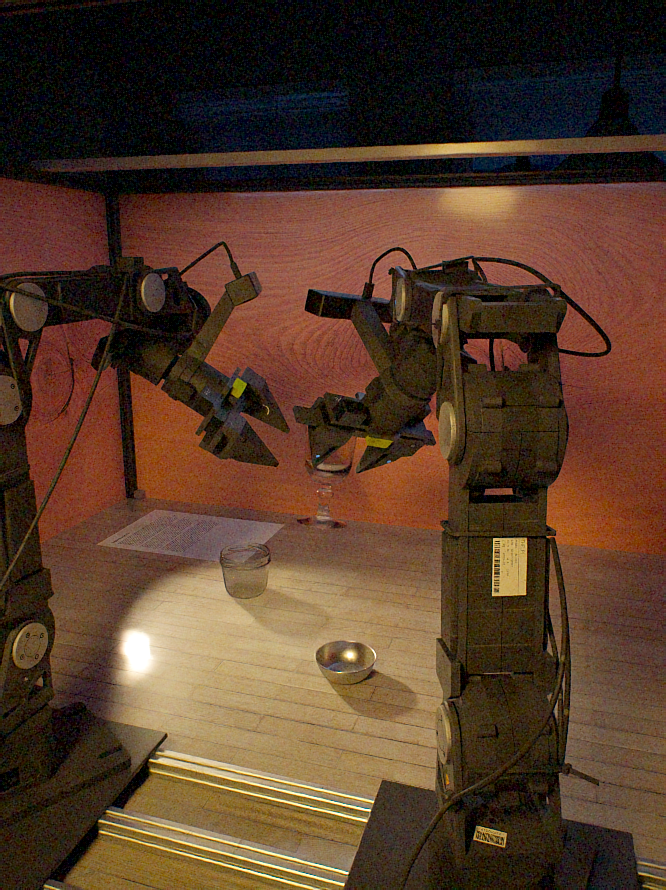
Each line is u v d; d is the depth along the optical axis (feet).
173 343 2.771
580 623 3.468
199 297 2.941
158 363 2.720
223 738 2.610
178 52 9.013
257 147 9.056
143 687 2.921
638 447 4.191
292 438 4.834
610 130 5.193
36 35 8.096
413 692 2.899
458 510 1.681
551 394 1.571
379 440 2.695
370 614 3.543
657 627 3.434
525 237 4.102
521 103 7.969
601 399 4.189
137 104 9.358
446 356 1.685
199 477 5.122
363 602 3.669
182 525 4.730
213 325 2.745
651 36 7.338
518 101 7.943
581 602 3.685
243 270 4.654
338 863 2.068
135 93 9.331
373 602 3.670
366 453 2.949
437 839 1.730
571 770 1.610
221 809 2.270
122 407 5.102
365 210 4.332
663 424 4.121
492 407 1.543
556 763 1.635
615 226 3.952
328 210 4.398
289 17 8.471
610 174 3.855
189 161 3.792
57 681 2.958
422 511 4.682
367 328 2.702
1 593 2.100
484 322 1.541
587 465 4.302
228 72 8.864
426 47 8.058
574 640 3.310
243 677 2.996
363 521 4.824
